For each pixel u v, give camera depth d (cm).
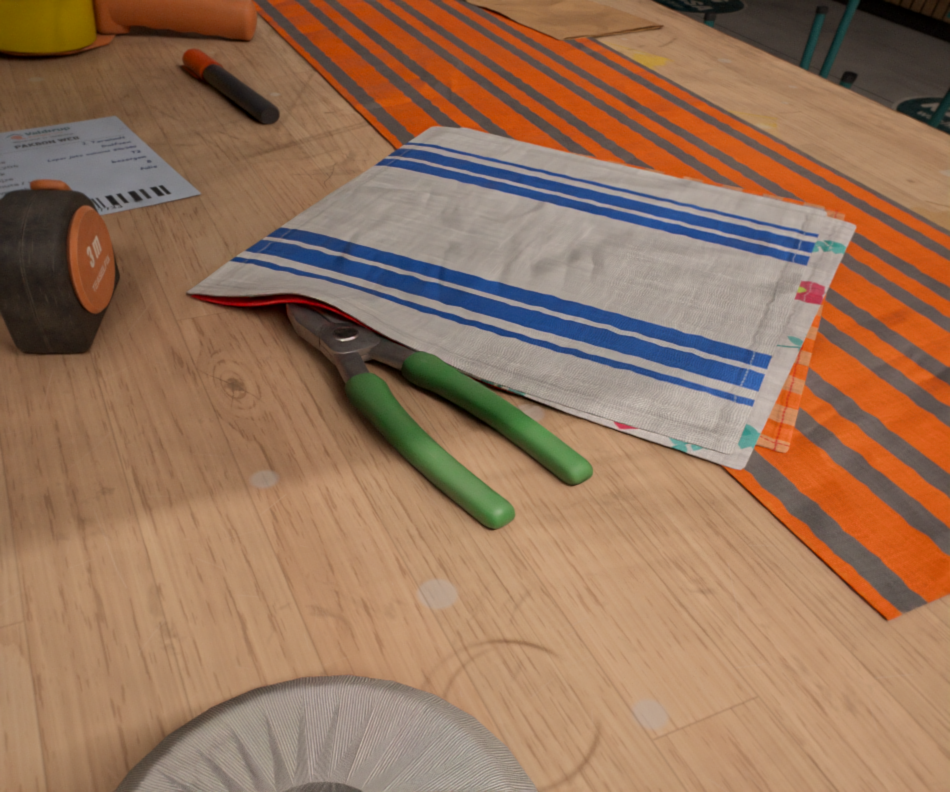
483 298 42.4
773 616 29.0
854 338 42.5
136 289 41.9
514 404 36.9
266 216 48.6
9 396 35.2
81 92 61.3
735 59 77.9
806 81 74.3
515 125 61.3
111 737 24.2
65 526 30.0
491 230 47.8
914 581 30.5
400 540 30.5
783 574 30.5
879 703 26.7
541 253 46.2
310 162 54.6
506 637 27.7
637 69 73.1
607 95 67.5
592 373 38.2
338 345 37.4
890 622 29.2
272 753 16.1
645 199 52.3
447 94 65.3
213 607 27.8
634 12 88.2
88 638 26.6
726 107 67.8
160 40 71.3
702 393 37.4
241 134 57.3
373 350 37.6
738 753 25.1
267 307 41.5
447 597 28.7
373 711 16.9
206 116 59.3
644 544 31.2
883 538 32.0
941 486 34.4
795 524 32.2
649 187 53.7
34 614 27.2
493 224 48.4
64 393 35.5
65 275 34.7
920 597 29.9
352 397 35.2
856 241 50.7
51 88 61.5
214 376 37.1
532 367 38.2
